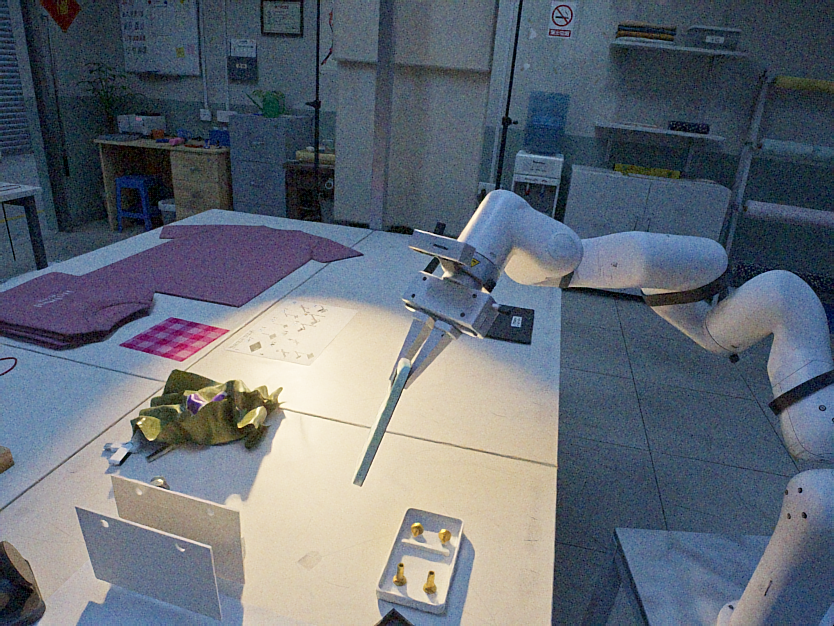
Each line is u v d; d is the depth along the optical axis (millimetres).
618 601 1463
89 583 572
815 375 696
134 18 4056
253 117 3693
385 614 574
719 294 3829
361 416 916
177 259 1557
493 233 689
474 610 586
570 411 2355
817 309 727
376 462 809
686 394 2564
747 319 767
